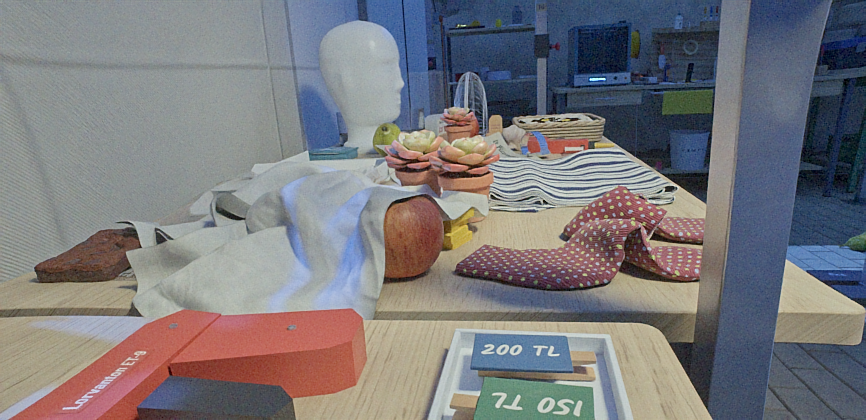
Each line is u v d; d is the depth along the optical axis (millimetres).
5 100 528
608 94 3220
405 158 578
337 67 1065
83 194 609
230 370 201
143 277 405
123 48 678
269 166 783
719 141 260
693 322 322
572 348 223
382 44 1055
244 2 1007
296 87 1254
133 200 694
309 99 1335
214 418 171
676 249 399
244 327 224
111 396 175
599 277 365
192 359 199
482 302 352
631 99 3210
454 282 389
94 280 433
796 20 223
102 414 165
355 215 425
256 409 171
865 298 1798
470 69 3998
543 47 1771
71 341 267
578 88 3254
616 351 228
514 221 539
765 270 256
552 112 3842
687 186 3717
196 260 389
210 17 884
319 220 419
